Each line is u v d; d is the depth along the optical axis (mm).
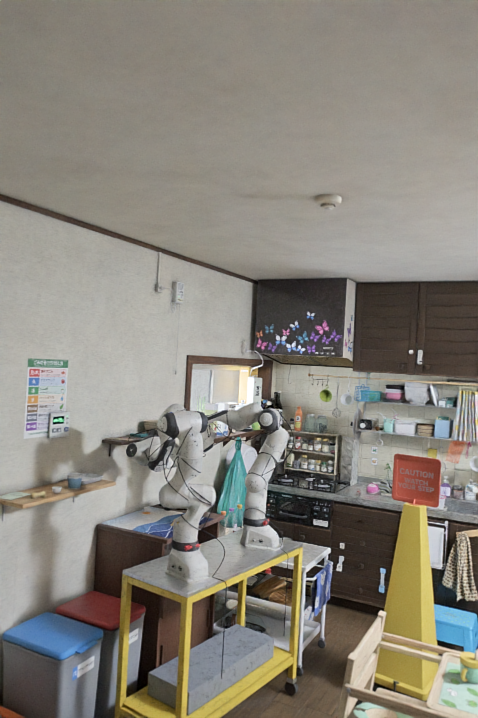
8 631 2528
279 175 2045
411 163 1856
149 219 2808
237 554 2923
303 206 2430
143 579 2547
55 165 2068
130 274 3306
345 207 2411
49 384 2798
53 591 2884
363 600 4198
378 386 4770
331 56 1241
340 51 1219
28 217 2642
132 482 3408
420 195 2190
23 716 2397
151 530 3073
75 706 2456
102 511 3184
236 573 2670
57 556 2898
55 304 2811
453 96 1391
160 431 2813
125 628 2609
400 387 4518
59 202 2578
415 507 3113
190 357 3881
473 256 3277
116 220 2866
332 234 2918
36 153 1952
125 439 3151
